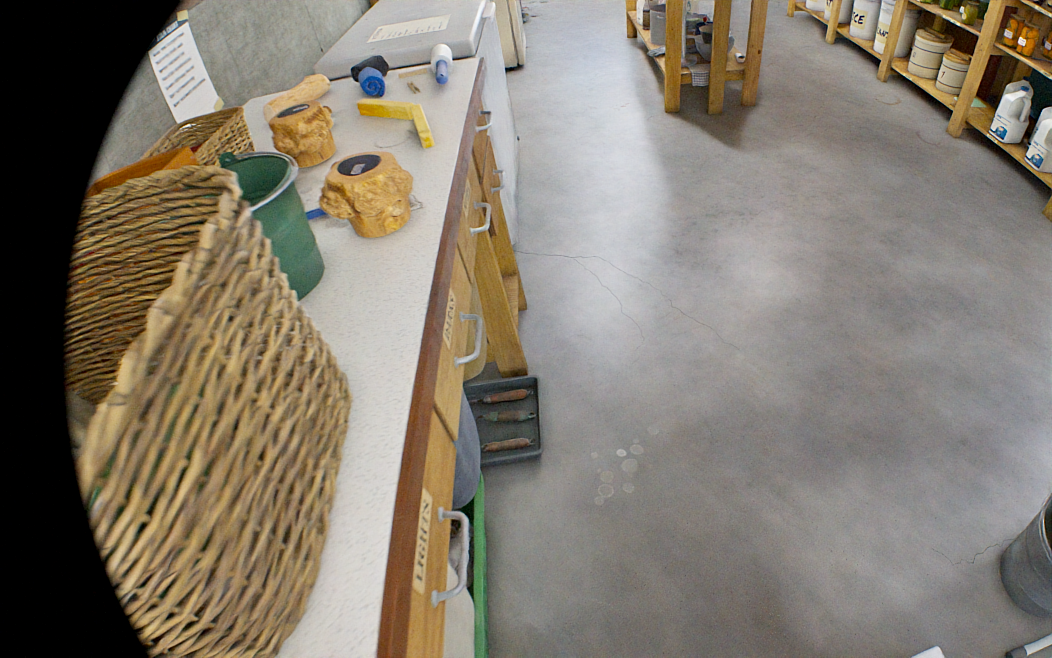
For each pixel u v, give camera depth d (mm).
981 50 2382
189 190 375
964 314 1777
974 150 2643
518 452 1462
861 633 1102
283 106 1031
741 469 1404
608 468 1422
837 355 1669
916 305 1816
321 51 1673
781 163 2544
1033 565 1014
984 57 2379
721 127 2844
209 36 1033
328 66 1453
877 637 1092
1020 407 1492
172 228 401
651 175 2501
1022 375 1577
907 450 1418
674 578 1214
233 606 289
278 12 1369
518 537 1297
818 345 1703
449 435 689
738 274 1966
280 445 352
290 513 362
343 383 496
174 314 254
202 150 768
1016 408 1491
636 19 3728
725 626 1134
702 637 1120
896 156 2584
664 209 2291
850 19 3908
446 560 581
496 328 1481
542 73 3570
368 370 541
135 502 207
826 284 1909
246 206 354
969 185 2385
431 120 984
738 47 3841
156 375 237
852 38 3628
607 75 3478
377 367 543
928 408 1511
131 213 383
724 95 3165
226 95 1123
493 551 1273
